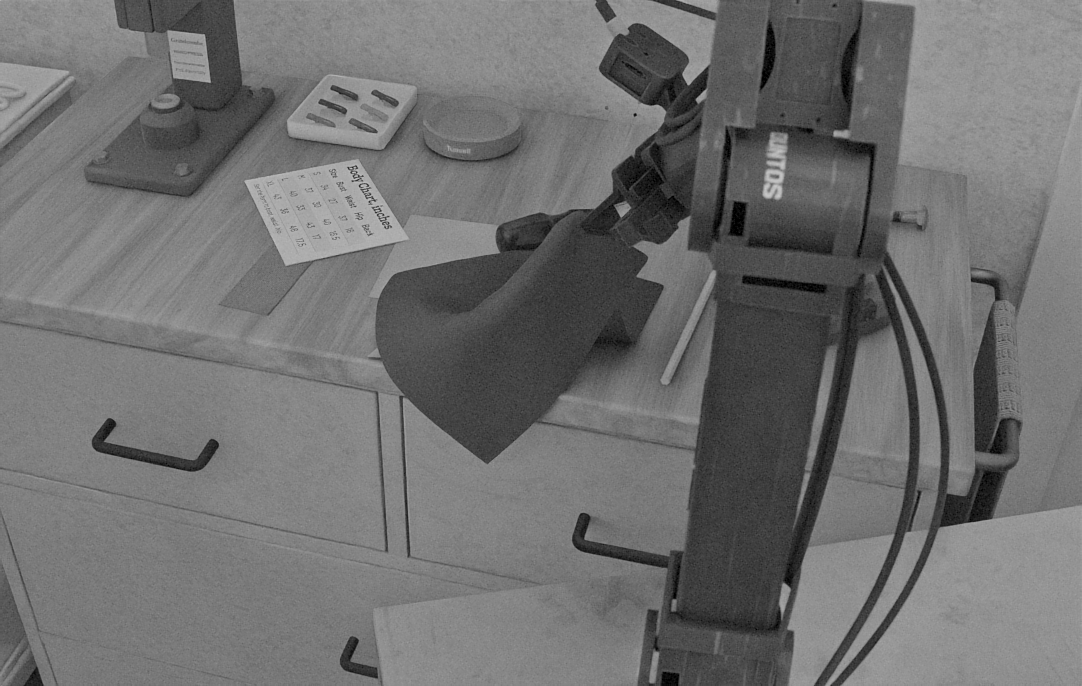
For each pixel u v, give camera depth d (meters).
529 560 1.128
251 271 1.099
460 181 1.225
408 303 1.009
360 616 1.229
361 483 1.121
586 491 1.063
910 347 1.046
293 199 1.188
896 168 0.550
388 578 1.187
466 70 1.365
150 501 1.207
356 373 1.019
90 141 1.267
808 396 0.602
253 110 1.293
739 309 0.586
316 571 1.206
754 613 0.666
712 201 0.560
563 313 0.976
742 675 0.683
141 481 1.191
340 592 1.215
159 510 1.209
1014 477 1.484
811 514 0.698
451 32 1.343
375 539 1.159
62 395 1.148
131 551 1.257
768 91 0.581
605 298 0.987
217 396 1.100
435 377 0.988
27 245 1.121
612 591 0.884
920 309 1.088
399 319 1.005
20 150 1.251
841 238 0.555
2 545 1.305
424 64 1.373
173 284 1.081
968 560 0.916
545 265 0.962
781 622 0.675
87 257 1.109
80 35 1.451
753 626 0.670
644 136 1.305
